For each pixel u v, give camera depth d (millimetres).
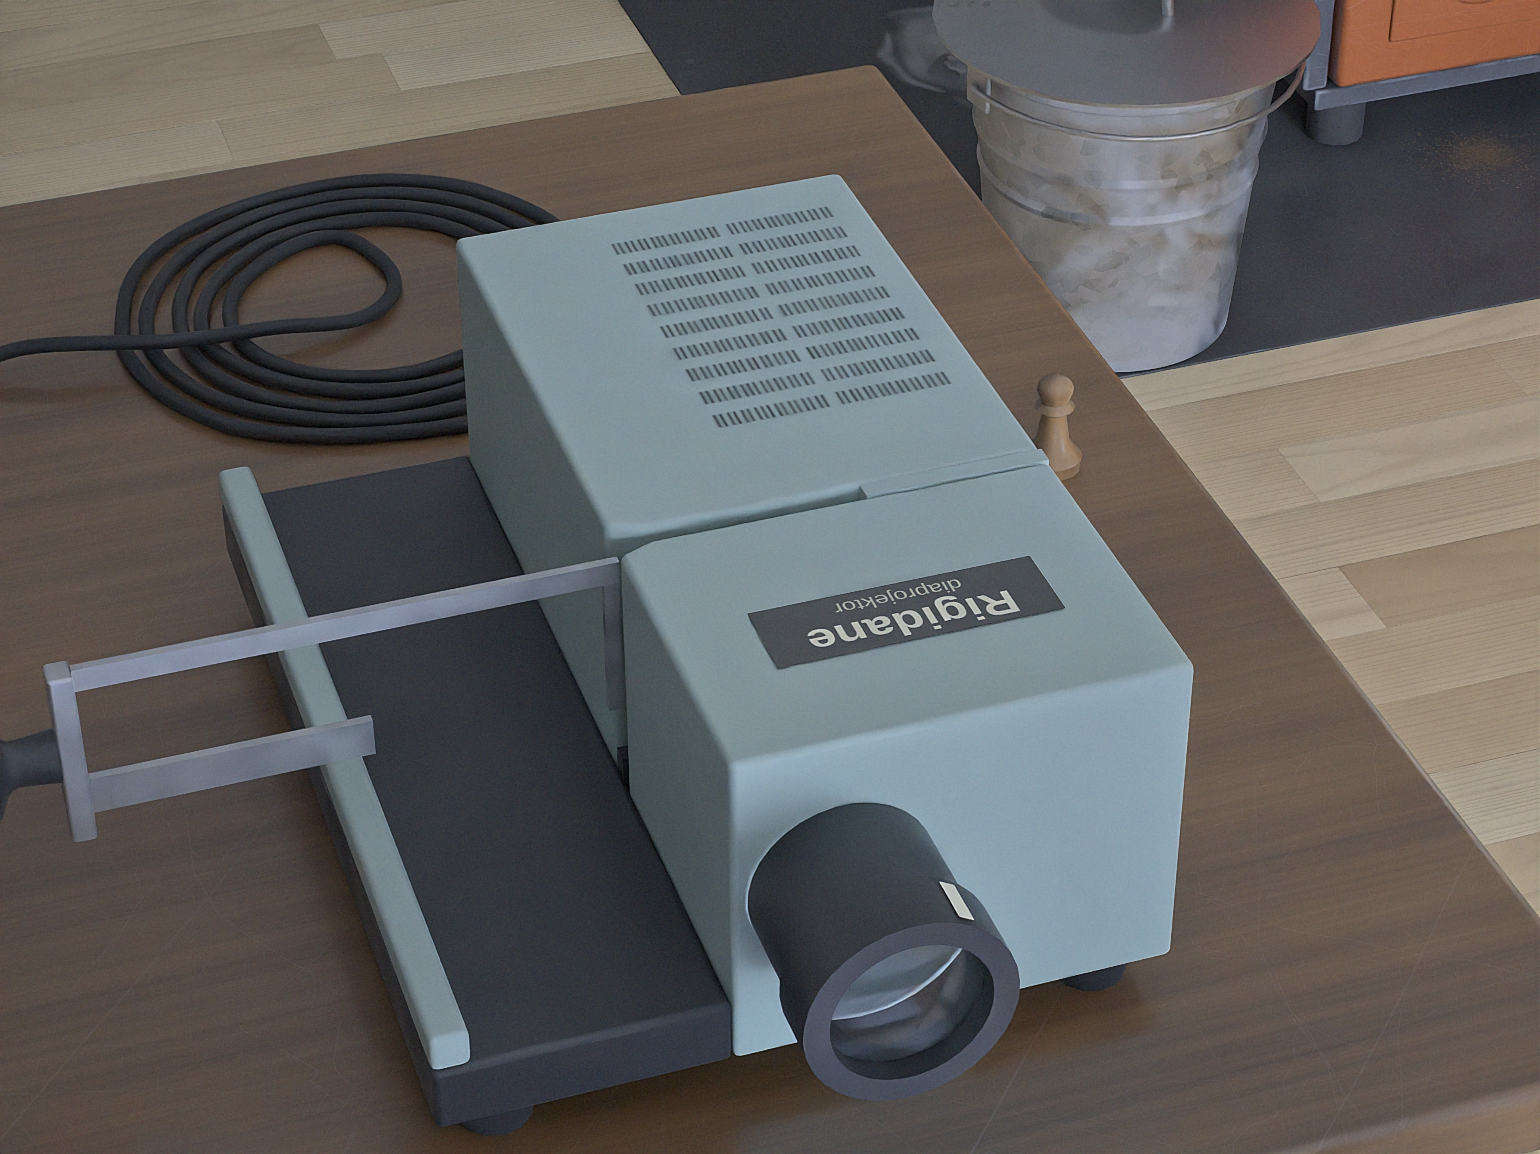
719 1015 787
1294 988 833
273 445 1027
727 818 756
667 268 914
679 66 2763
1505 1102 803
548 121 1189
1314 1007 828
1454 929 850
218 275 1098
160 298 1095
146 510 1000
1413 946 845
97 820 886
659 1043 785
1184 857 873
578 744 863
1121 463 1017
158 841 880
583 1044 778
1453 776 2035
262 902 860
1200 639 947
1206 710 921
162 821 886
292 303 1092
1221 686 930
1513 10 2591
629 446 846
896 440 847
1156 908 814
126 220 1135
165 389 1043
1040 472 836
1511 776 2035
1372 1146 795
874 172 1159
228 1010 829
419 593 915
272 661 907
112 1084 808
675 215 937
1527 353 2413
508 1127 793
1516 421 2343
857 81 1212
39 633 952
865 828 755
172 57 2784
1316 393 2372
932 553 809
